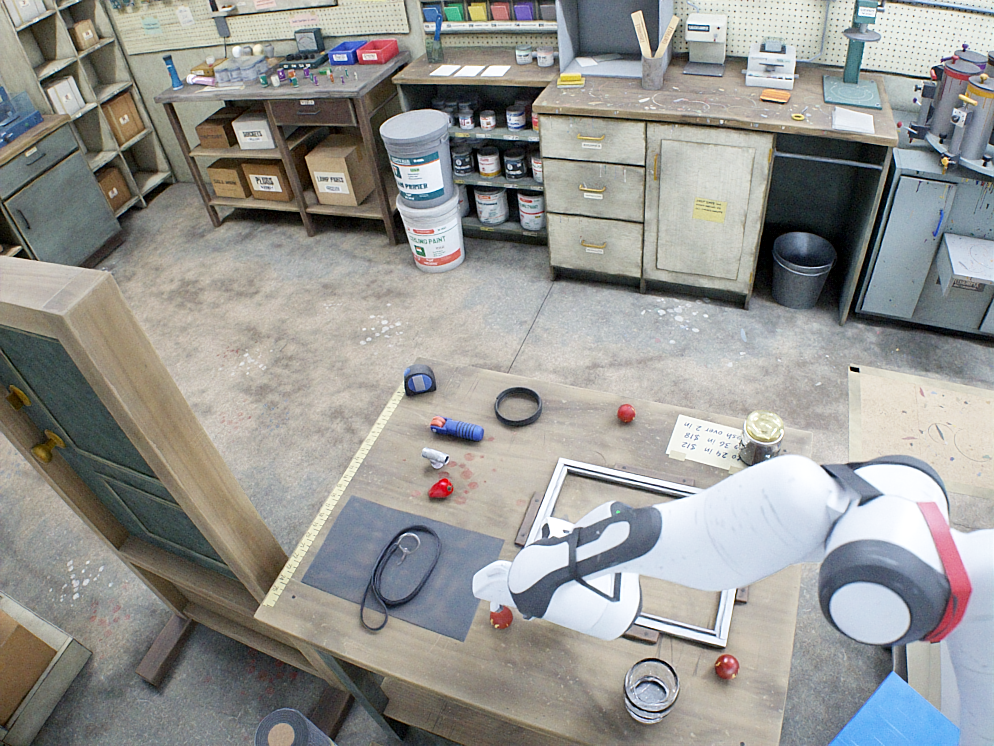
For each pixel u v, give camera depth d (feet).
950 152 6.649
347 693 5.974
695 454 4.259
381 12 10.294
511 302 10.142
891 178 7.429
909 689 3.028
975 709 1.729
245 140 11.505
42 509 8.231
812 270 8.659
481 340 9.597
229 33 11.559
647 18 8.818
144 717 6.078
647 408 4.595
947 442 7.273
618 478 4.186
